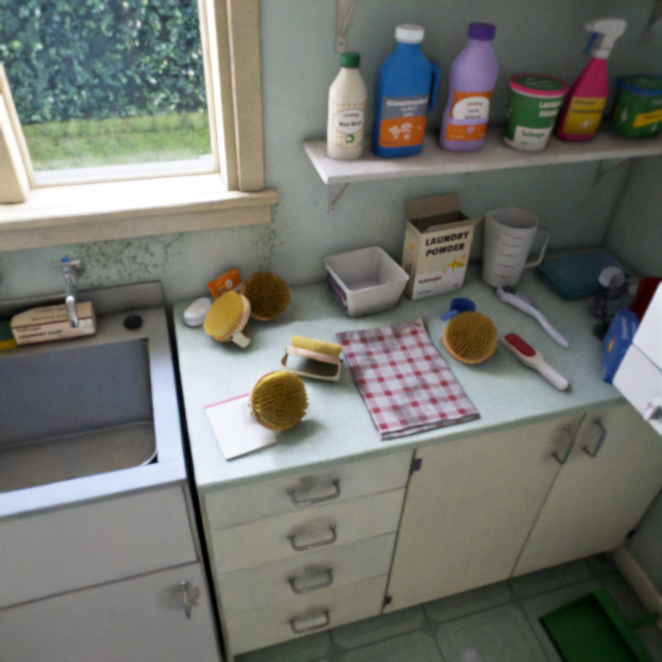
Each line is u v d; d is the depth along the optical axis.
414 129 1.244
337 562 1.429
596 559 1.973
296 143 1.335
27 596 1.187
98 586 1.233
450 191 1.537
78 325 1.269
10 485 1.378
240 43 1.157
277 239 1.480
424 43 1.276
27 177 1.313
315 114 1.306
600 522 1.726
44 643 1.303
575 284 1.557
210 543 1.260
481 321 1.368
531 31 1.327
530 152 1.326
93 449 1.469
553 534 1.685
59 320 1.334
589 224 1.753
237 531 1.226
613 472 1.547
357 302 1.434
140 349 1.399
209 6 1.160
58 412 1.449
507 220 1.593
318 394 1.268
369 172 1.211
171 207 1.304
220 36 1.154
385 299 1.472
